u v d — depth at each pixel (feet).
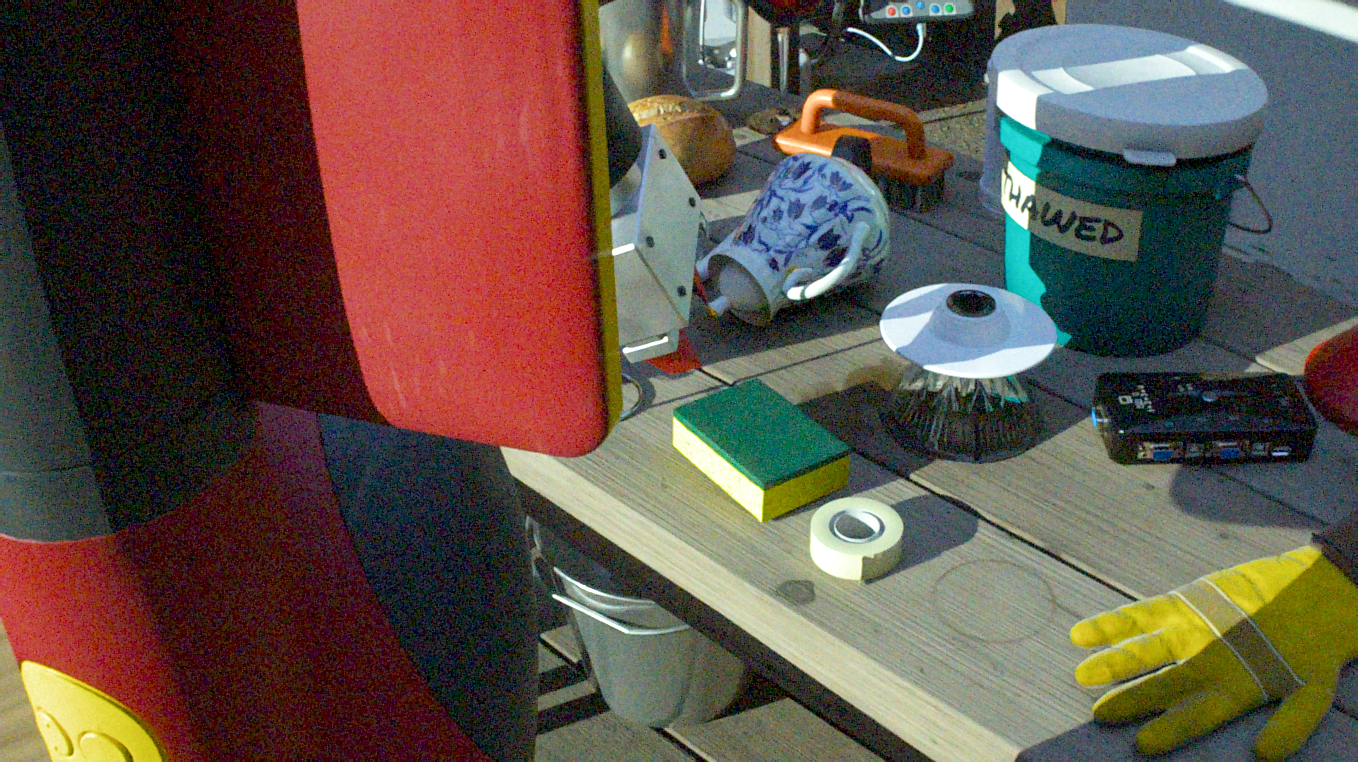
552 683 5.052
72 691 1.041
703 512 2.899
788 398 3.237
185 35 0.886
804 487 2.873
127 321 0.908
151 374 0.939
